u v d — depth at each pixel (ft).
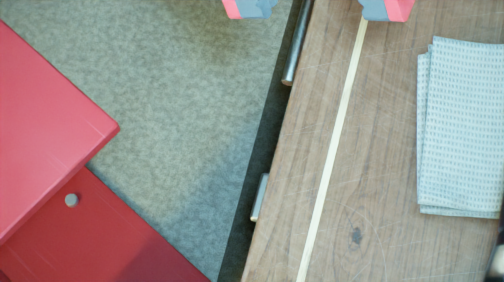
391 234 2.734
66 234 5.862
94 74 6.223
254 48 6.199
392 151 2.809
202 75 6.167
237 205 5.885
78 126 2.886
